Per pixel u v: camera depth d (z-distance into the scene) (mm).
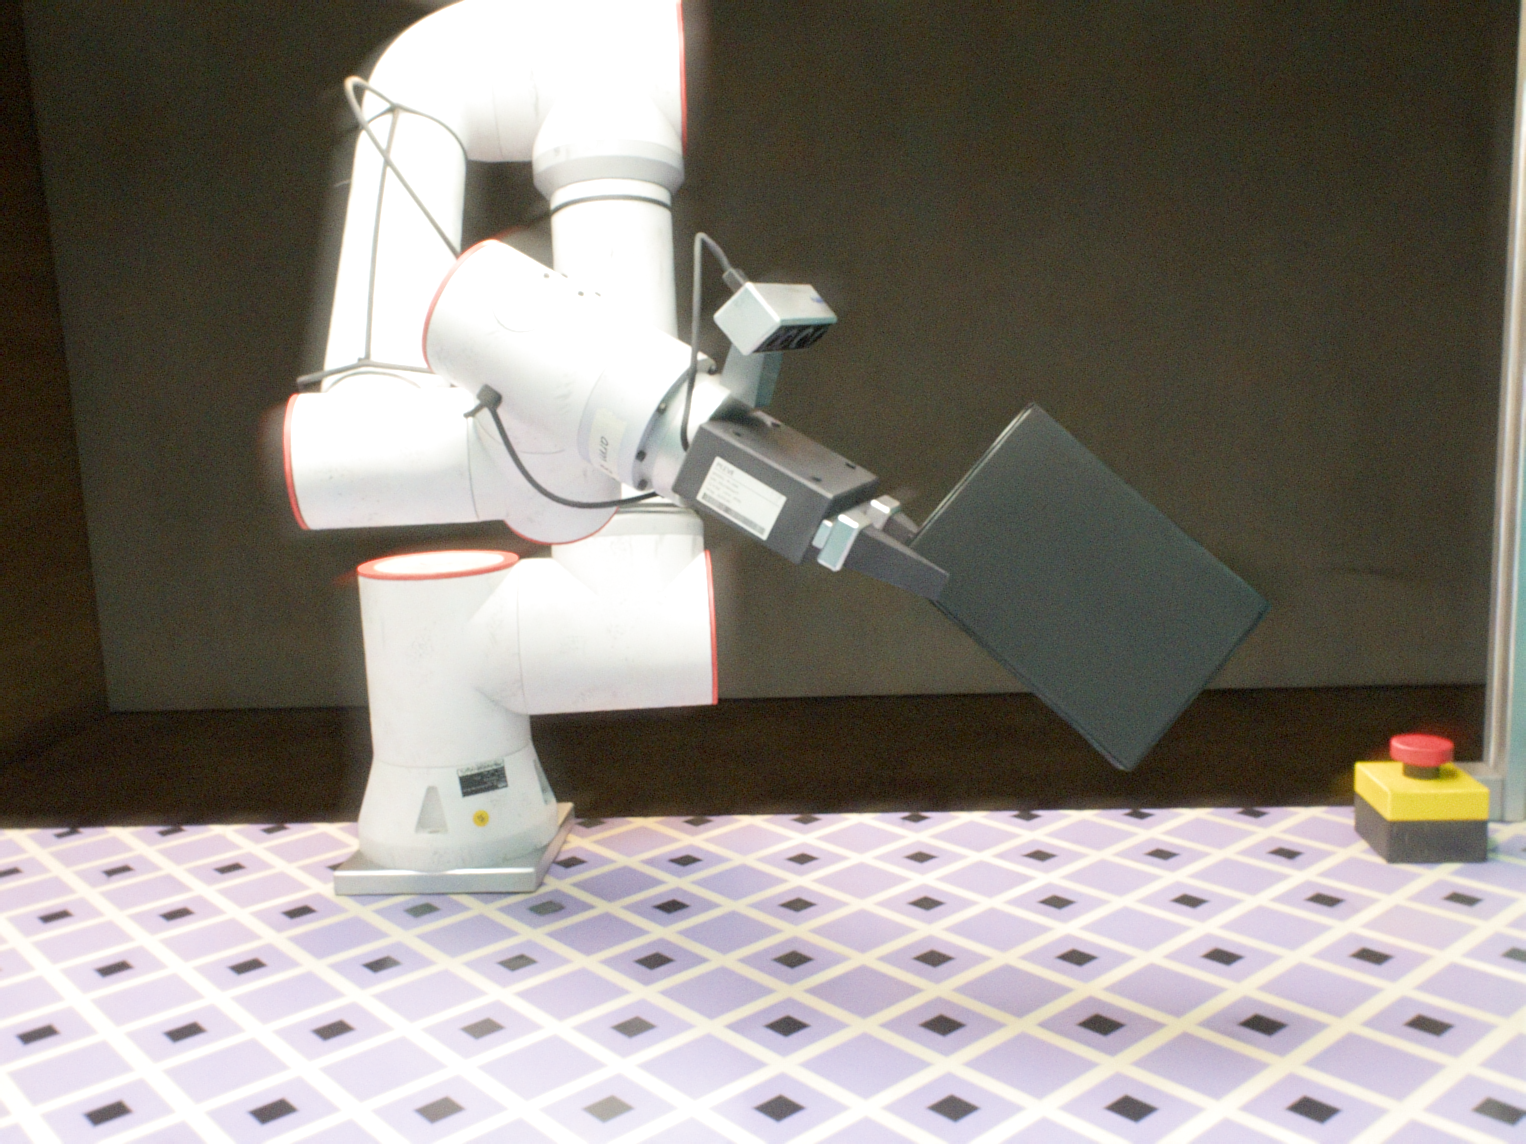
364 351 856
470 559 1085
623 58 1063
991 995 853
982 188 4706
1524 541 1067
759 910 991
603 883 1051
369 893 1046
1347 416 4743
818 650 5011
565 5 1075
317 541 5079
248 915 1021
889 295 4787
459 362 757
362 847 1075
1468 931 916
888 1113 730
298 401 838
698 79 4715
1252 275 4690
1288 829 1106
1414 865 1026
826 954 917
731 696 5063
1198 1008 827
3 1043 848
